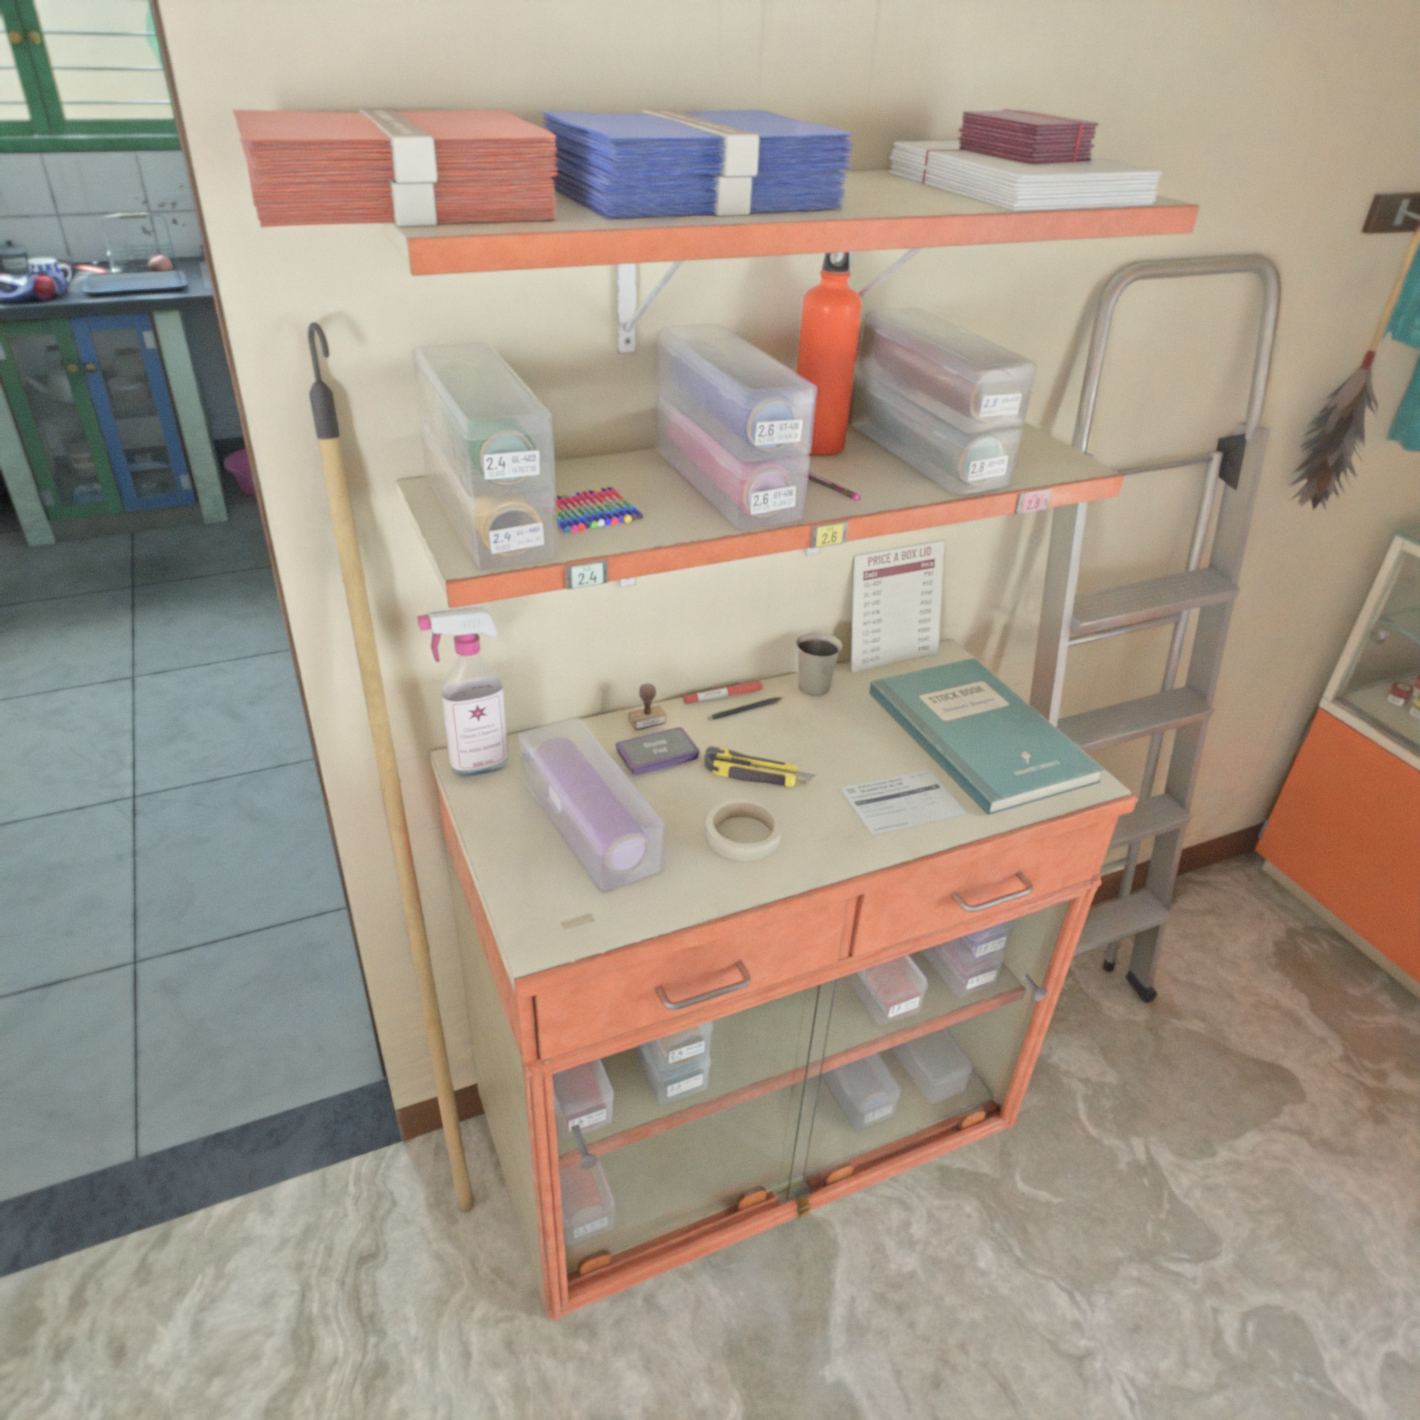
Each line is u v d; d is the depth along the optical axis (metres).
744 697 1.675
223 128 1.037
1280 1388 1.697
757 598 1.631
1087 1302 1.796
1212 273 1.625
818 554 1.633
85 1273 1.763
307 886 2.513
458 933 1.721
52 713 3.025
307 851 2.610
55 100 3.653
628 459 1.378
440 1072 1.705
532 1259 1.691
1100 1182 1.978
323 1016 2.209
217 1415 1.602
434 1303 1.749
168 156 3.844
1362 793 2.348
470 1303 1.752
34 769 2.820
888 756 1.565
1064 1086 2.147
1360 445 2.037
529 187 0.966
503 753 1.484
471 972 1.655
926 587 1.744
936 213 1.104
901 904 1.434
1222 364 1.769
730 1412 1.636
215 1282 1.761
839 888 1.337
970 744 1.558
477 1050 1.834
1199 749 2.055
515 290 1.234
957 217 1.099
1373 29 1.530
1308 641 2.335
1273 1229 1.916
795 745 1.577
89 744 2.917
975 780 1.488
